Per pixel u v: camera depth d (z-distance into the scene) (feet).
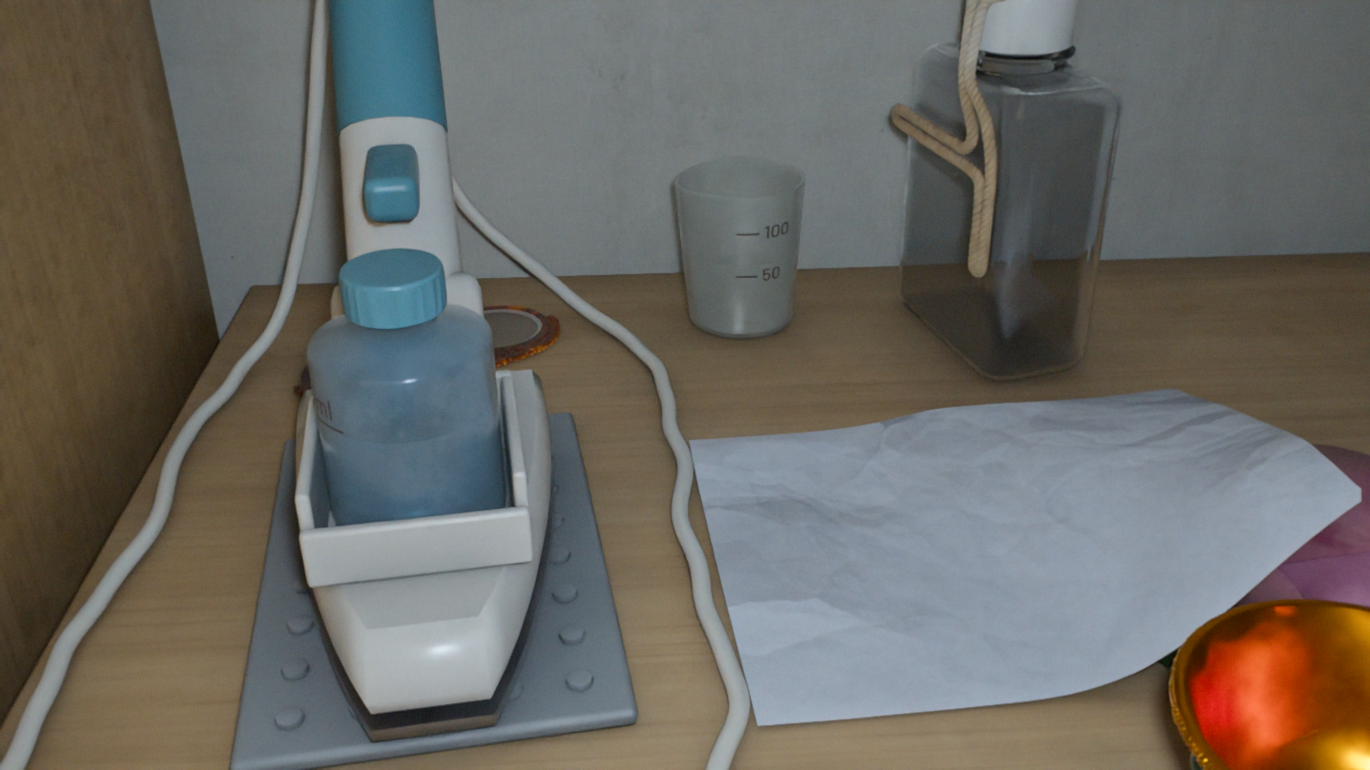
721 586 1.326
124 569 1.332
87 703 1.176
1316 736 1.005
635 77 1.927
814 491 1.471
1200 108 2.010
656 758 1.113
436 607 1.103
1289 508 1.152
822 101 1.965
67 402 1.472
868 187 2.039
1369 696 0.989
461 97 1.925
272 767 1.088
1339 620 0.993
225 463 1.541
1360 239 2.143
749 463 1.524
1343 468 1.175
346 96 1.328
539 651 1.208
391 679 1.066
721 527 1.408
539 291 1.979
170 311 1.825
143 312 1.720
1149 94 1.994
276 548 1.355
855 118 1.982
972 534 1.380
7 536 1.316
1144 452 1.371
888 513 1.429
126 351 1.655
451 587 1.128
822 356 1.782
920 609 1.284
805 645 1.235
